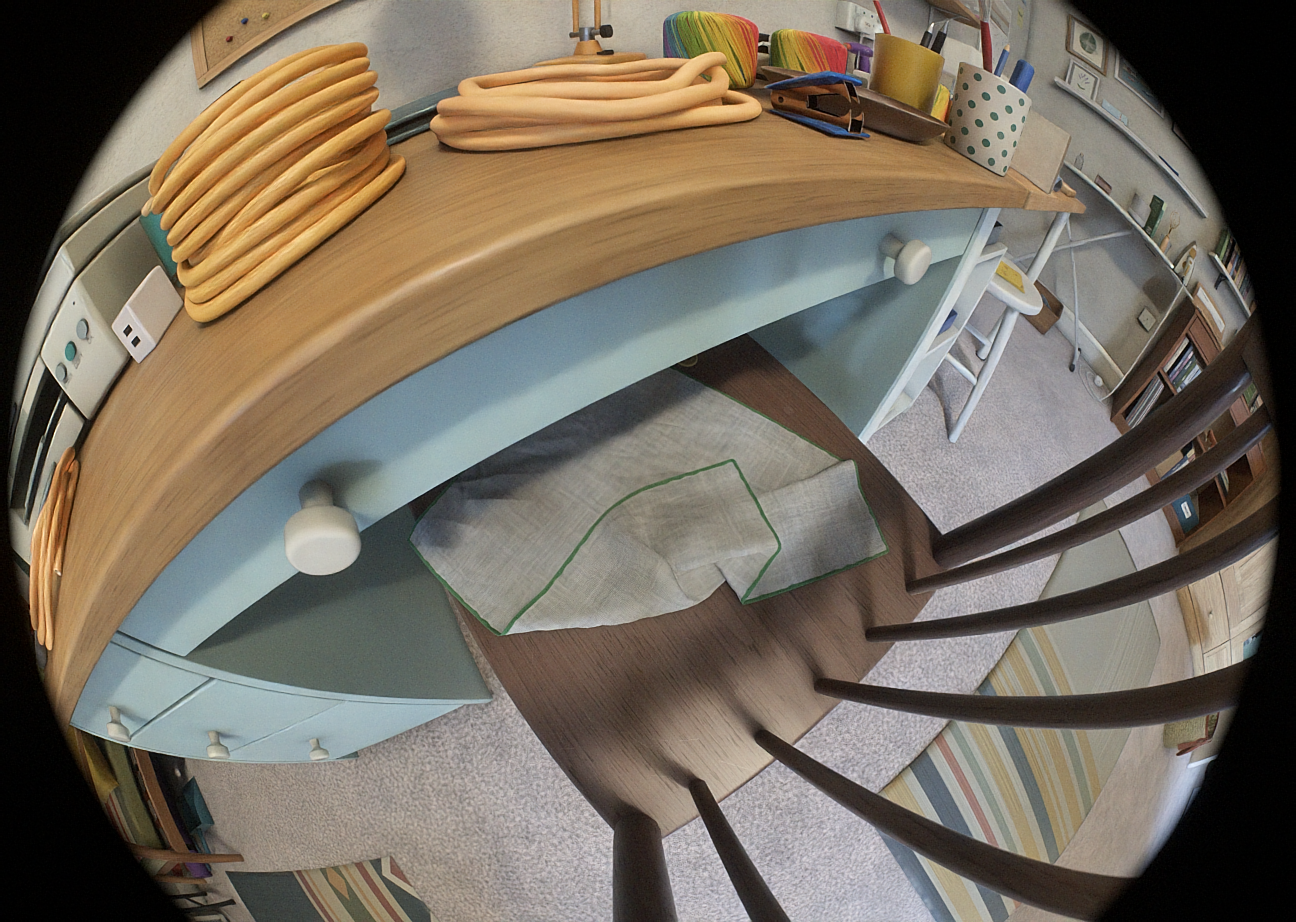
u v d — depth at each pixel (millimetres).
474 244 80
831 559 329
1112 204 481
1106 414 995
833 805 542
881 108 142
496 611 315
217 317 84
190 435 59
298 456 111
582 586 324
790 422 400
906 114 139
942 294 343
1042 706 83
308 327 71
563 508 359
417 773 580
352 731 402
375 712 381
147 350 95
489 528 351
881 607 306
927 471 881
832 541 337
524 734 638
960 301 648
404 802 542
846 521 345
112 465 58
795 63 208
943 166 146
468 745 621
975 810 460
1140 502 93
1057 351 1167
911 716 611
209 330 85
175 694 120
